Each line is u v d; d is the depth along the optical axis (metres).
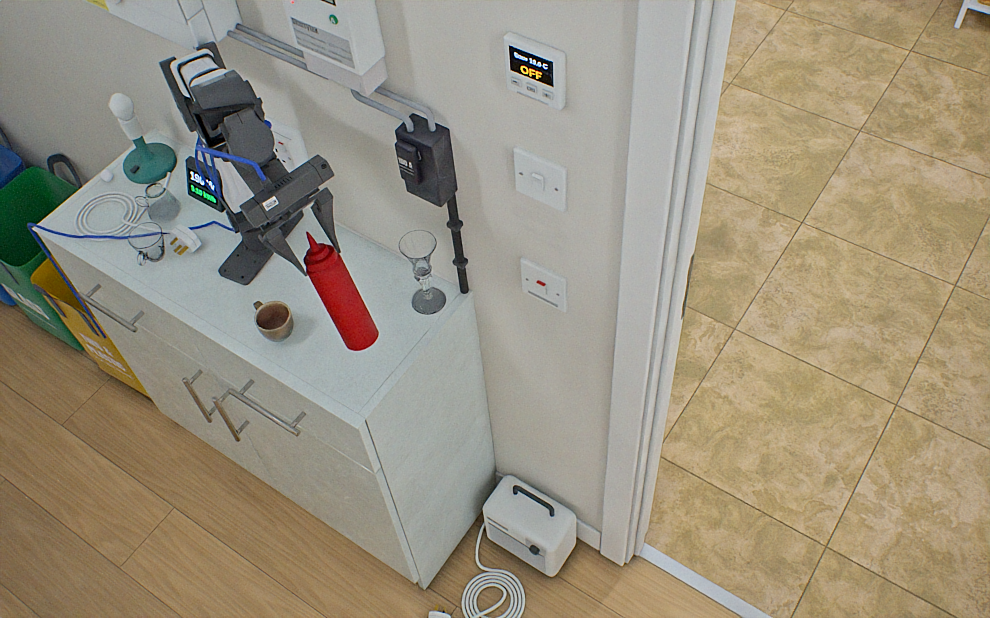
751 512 2.307
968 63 3.201
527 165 1.356
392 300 1.736
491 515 2.171
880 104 3.113
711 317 2.658
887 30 3.329
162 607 2.267
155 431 2.560
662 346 1.545
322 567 2.299
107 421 2.589
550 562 2.160
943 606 2.143
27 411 2.626
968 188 2.873
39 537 2.398
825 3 3.441
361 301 1.406
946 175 2.910
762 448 2.407
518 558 2.279
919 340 2.565
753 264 2.757
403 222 1.710
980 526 2.247
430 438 1.870
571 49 1.153
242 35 1.579
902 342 2.565
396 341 1.681
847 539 2.251
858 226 2.814
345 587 2.266
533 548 2.126
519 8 1.156
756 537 2.269
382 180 1.647
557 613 2.194
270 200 1.199
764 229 2.833
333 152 1.678
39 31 2.060
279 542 2.345
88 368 2.699
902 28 3.330
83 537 2.390
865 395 2.476
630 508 1.995
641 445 1.781
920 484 2.320
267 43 1.551
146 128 2.093
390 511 1.860
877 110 3.098
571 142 1.277
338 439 1.703
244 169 1.277
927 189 2.882
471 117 1.369
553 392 1.840
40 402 2.641
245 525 2.379
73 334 2.671
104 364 2.617
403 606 2.229
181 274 1.807
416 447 1.830
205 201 1.906
